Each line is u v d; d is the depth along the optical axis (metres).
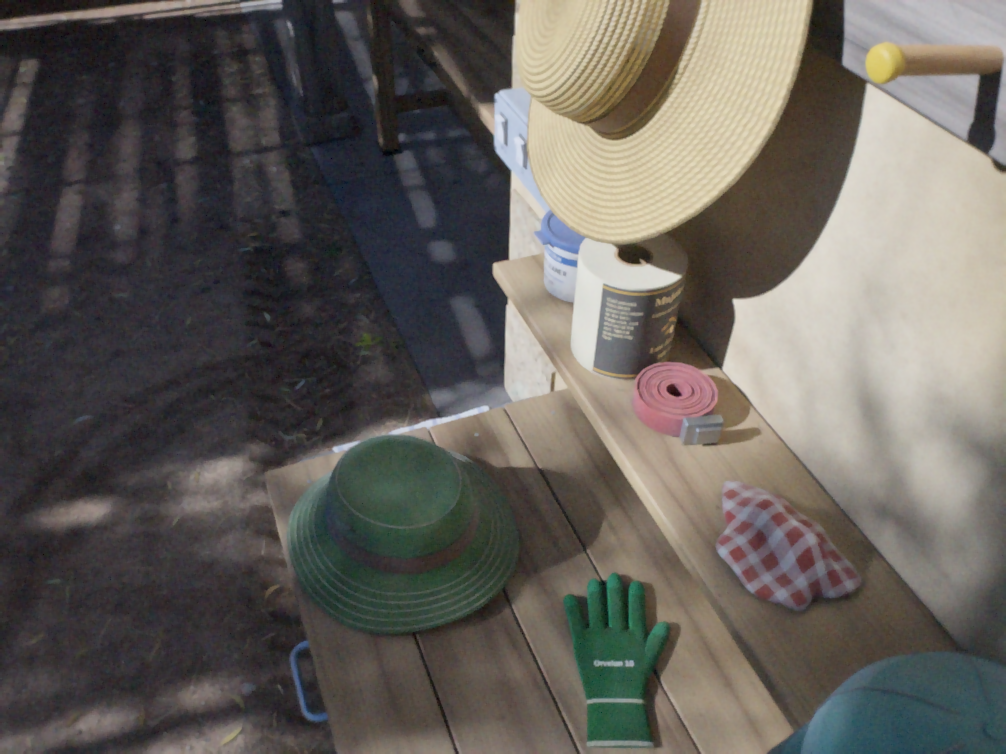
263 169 3.546
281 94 4.062
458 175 3.537
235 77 4.195
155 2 4.924
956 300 0.632
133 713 1.839
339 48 4.475
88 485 2.299
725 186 0.698
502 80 2.355
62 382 2.590
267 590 2.068
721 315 0.945
